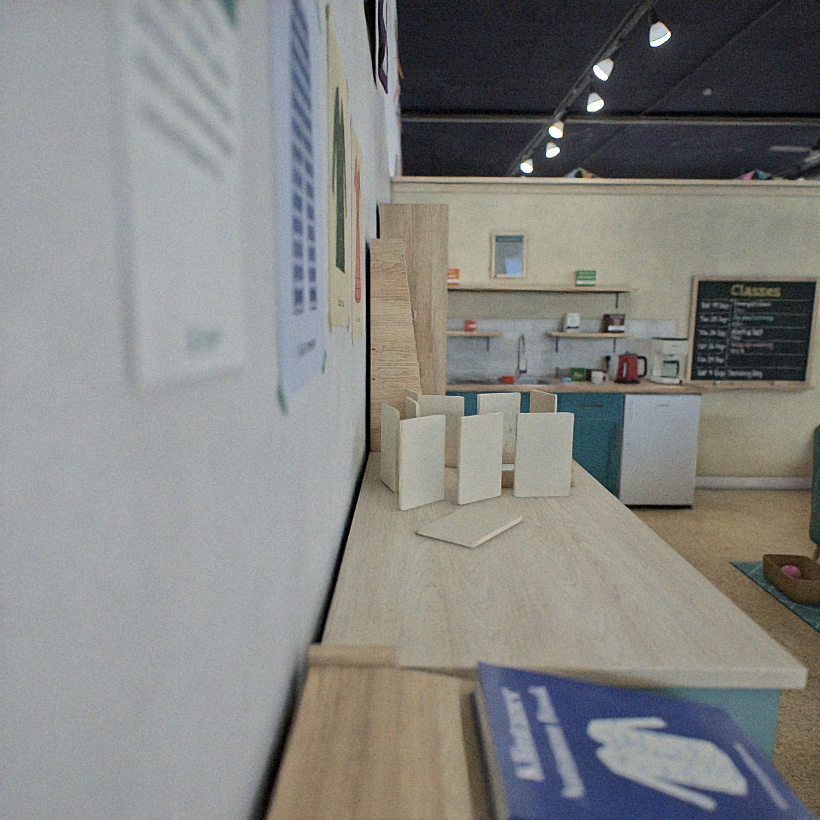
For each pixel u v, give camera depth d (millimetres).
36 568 227
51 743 238
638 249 5012
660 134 10145
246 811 538
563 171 12913
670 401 4588
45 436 232
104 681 280
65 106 244
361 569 1143
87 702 265
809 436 5257
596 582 1098
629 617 973
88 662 265
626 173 13045
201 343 398
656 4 5847
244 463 521
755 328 5100
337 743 630
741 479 5301
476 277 5045
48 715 236
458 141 10683
